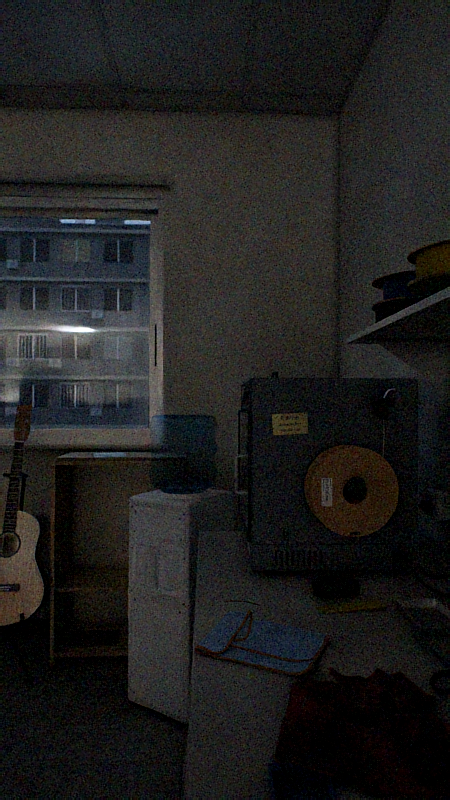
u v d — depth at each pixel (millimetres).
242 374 2491
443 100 1408
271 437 1157
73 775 1509
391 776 501
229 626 861
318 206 2517
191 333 2484
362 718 624
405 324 1072
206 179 2497
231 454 2483
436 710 644
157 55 2105
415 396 1172
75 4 1840
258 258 2502
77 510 2409
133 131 2487
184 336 2482
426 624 897
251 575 1159
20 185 2462
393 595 1039
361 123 2158
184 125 2497
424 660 772
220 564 1239
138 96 2384
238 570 1194
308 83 2283
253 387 1158
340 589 1025
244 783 518
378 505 1085
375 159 1976
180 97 2390
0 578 2143
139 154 2486
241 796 501
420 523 1547
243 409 1459
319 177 2519
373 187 1999
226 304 2493
